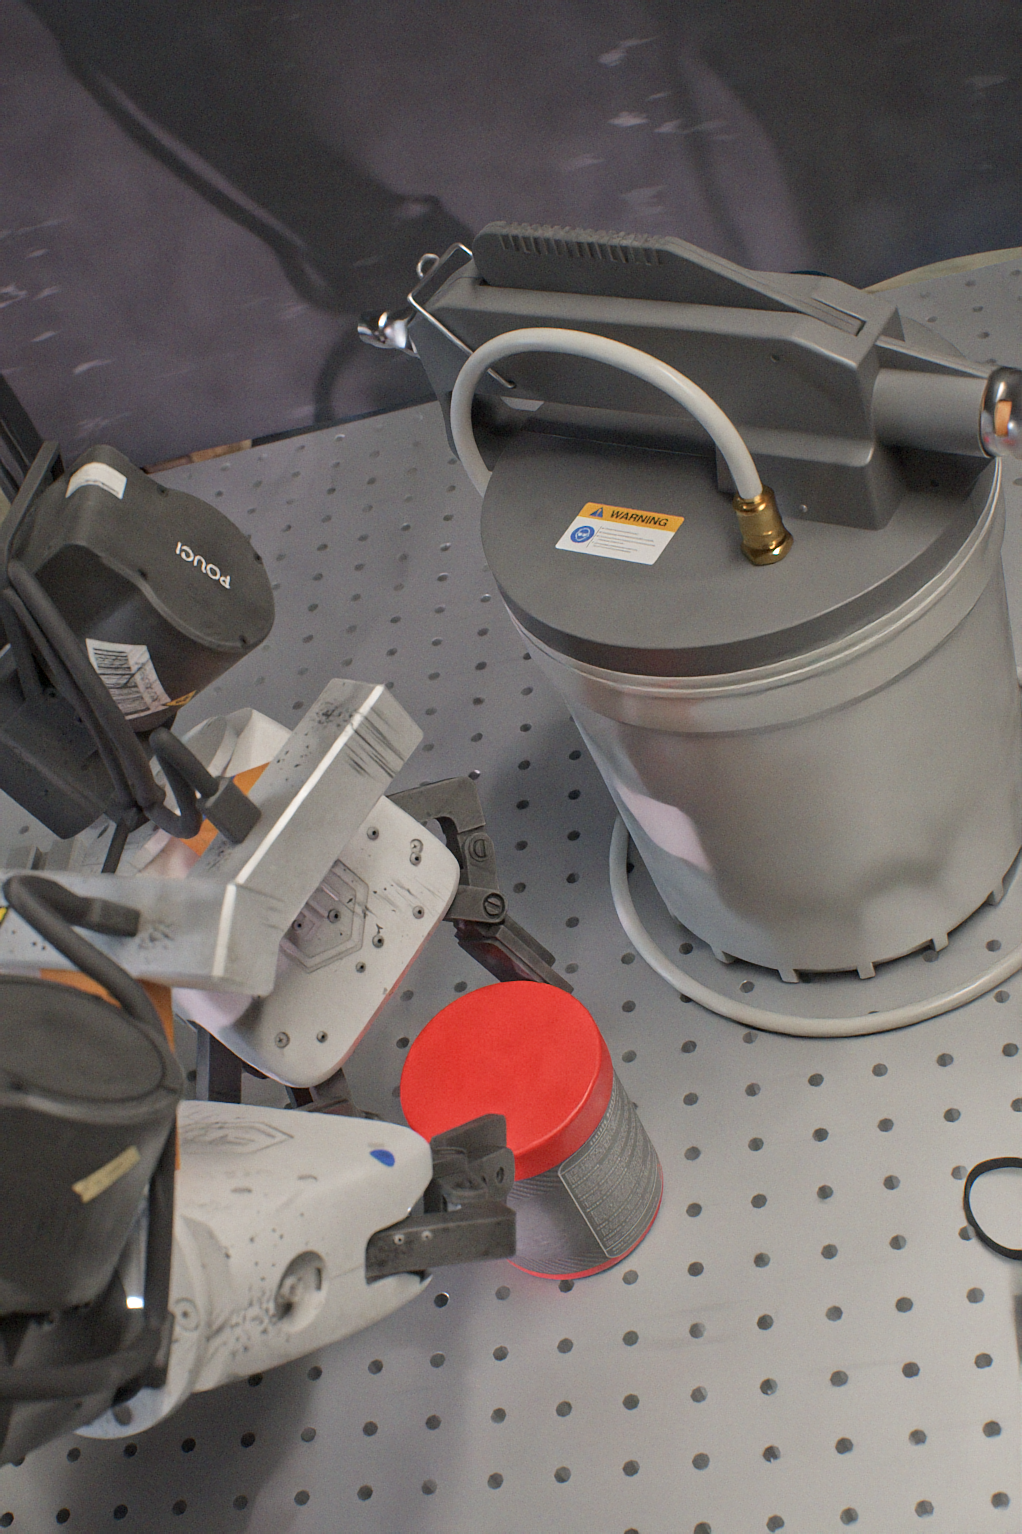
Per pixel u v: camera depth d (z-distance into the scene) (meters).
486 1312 0.725
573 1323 0.710
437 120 1.021
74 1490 0.730
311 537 1.092
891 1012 0.746
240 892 0.467
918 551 0.618
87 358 1.142
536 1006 0.693
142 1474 0.725
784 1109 0.742
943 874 0.733
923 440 0.601
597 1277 0.720
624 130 1.023
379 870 0.657
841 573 0.623
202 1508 0.707
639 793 0.719
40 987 0.436
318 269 1.086
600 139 1.030
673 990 0.798
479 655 0.978
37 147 1.038
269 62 0.994
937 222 1.056
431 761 0.937
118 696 0.584
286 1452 0.712
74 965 0.440
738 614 0.626
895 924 0.743
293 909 0.560
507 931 0.693
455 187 1.051
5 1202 0.396
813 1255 0.697
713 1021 0.781
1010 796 0.746
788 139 1.012
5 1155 0.392
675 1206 0.729
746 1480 0.648
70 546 0.548
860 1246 0.693
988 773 0.720
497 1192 0.599
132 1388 0.450
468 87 1.008
